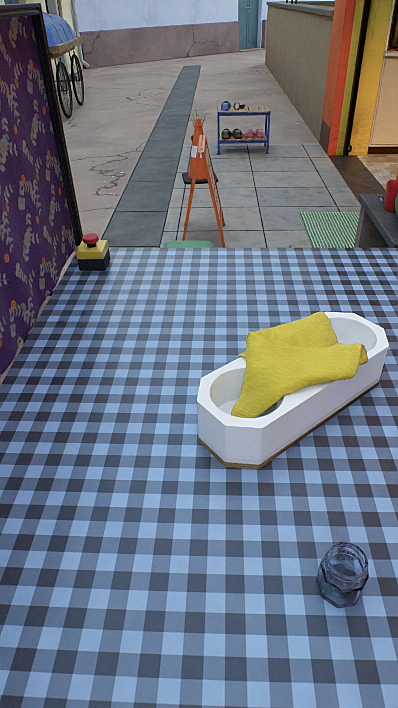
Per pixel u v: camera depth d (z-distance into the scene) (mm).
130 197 3865
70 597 554
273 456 708
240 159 4662
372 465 699
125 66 11086
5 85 876
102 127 5942
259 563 583
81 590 560
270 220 3416
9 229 898
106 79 9407
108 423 779
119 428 770
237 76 9304
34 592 559
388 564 577
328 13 4460
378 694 468
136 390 842
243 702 467
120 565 585
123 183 4153
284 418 671
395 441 734
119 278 1170
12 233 915
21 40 943
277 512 640
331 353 734
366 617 529
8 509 652
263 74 9468
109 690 477
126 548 603
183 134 5547
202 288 1122
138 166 4557
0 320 865
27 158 983
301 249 1278
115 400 822
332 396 738
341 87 4348
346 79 4306
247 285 1129
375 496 656
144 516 639
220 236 2986
